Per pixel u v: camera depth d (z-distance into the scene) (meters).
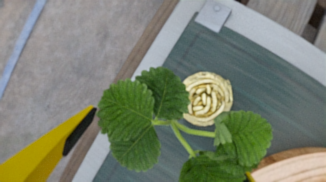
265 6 0.244
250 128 0.094
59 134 0.073
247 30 0.223
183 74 0.231
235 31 0.223
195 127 0.223
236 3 0.228
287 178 0.171
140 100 0.115
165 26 0.244
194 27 0.232
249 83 0.215
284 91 0.206
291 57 0.210
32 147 0.060
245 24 0.224
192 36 0.232
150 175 0.230
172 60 0.235
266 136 0.090
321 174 0.163
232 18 0.228
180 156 0.224
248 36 0.222
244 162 0.089
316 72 0.203
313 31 0.710
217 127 0.094
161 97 0.119
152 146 0.112
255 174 0.178
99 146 0.250
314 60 0.204
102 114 0.110
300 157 0.170
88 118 0.095
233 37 0.222
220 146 0.099
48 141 0.067
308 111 0.199
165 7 0.273
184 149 0.224
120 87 0.111
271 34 0.217
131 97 0.114
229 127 0.096
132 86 0.109
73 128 0.082
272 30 0.217
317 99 0.197
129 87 0.110
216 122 0.097
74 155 0.285
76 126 0.086
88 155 0.253
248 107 0.213
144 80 0.113
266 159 0.195
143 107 0.116
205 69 0.226
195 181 0.102
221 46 0.224
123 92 0.113
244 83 0.216
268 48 0.217
